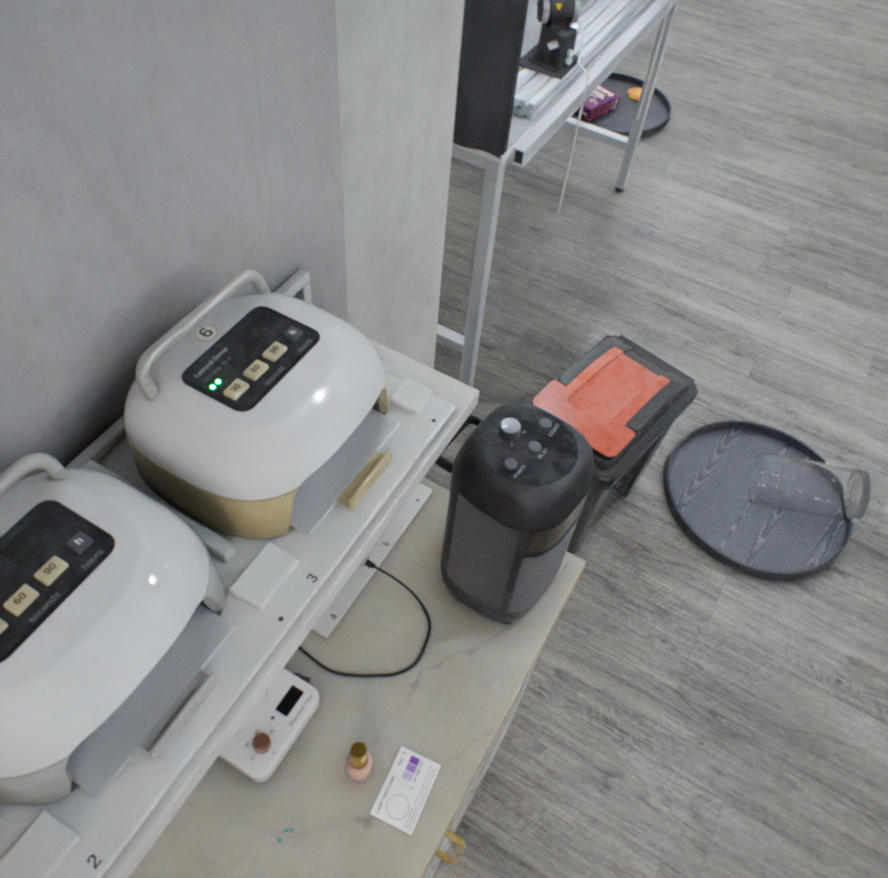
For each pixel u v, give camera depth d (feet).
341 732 3.152
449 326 8.685
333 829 2.931
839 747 6.039
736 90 12.345
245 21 2.197
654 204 10.327
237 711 1.954
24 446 2.161
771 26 13.843
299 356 2.198
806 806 5.758
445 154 4.162
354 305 3.988
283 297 2.370
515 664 3.368
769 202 10.500
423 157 3.945
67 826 1.751
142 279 2.285
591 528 7.150
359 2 2.903
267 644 2.038
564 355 8.504
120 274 2.198
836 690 6.322
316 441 2.108
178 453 2.072
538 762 5.847
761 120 11.816
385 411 2.517
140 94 1.983
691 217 10.193
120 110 1.949
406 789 3.027
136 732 1.854
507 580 3.119
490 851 5.458
